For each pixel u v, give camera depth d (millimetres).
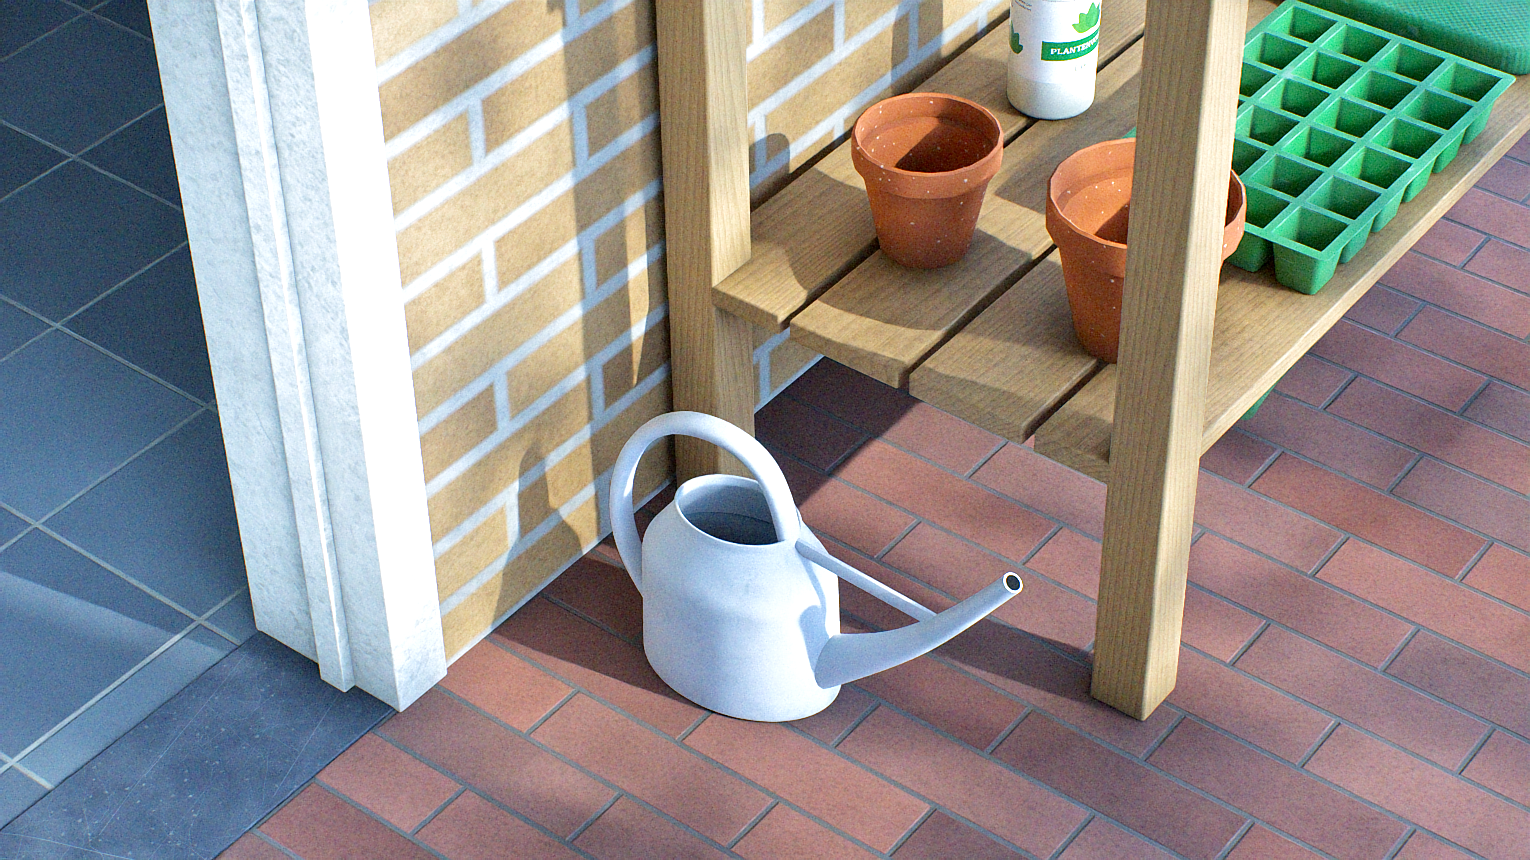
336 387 2066
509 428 2237
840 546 2404
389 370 2072
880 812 2170
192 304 2680
